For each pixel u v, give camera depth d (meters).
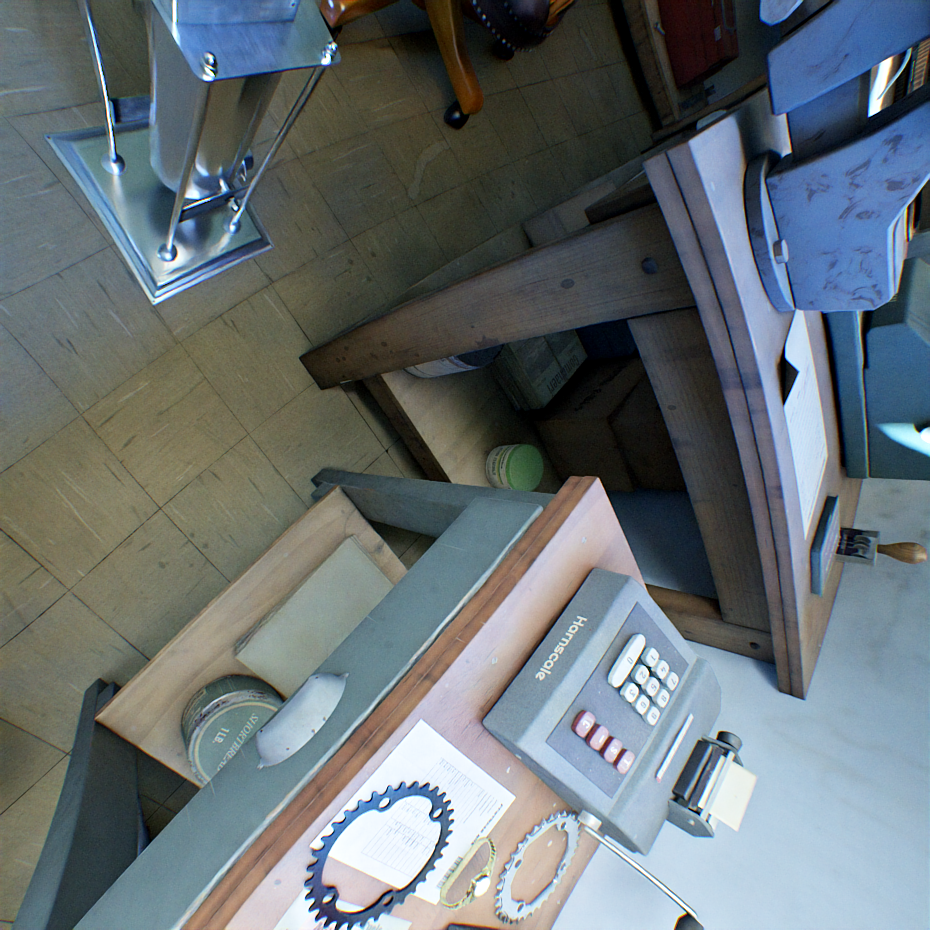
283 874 0.269
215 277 0.840
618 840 0.423
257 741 0.348
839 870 0.404
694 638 0.688
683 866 0.464
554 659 0.378
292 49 0.404
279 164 0.891
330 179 0.965
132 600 0.777
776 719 0.535
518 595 0.390
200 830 0.318
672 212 0.279
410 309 0.608
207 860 0.292
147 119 0.725
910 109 0.228
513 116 1.301
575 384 1.172
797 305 0.329
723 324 0.310
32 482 0.669
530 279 0.449
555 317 0.463
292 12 0.390
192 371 0.830
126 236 0.716
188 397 0.830
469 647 0.361
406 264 1.105
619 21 1.664
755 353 0.306
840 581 0.628
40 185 0.646
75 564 0.715
